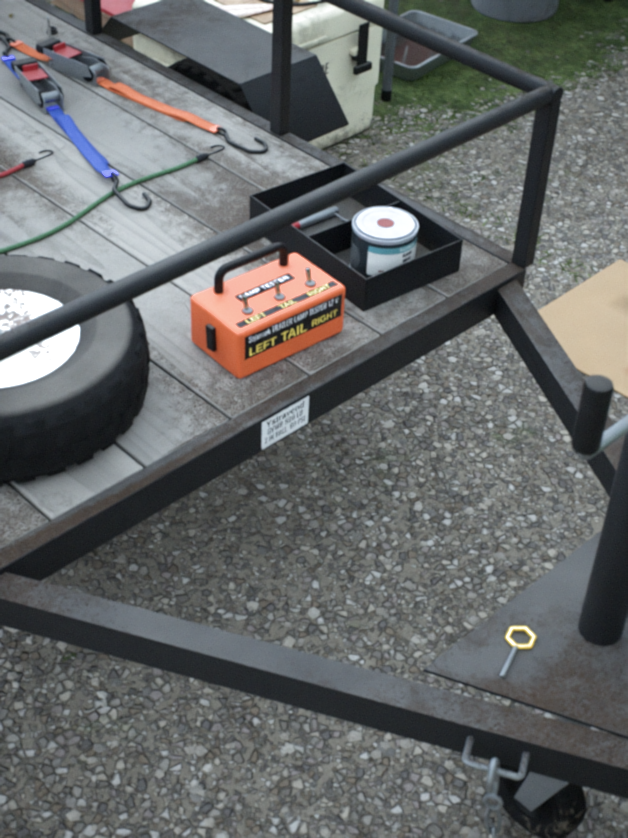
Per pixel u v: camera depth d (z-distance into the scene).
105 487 1.721
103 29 2.795
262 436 1.858
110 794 1.866
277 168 2.375
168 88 2.598
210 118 2.510
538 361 2.005
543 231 3.064
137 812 1.845
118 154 2.391
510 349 2.708
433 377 2.627
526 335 2.037
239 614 2.132
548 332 2.040
